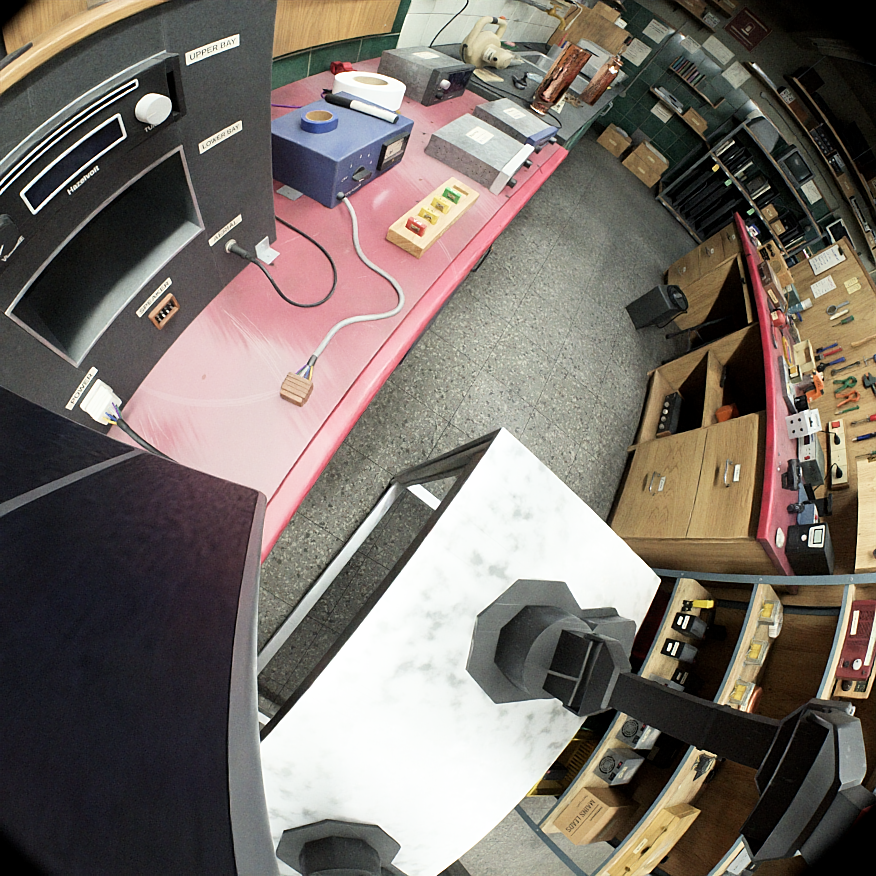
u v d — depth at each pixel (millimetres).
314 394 390
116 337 249
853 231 1209
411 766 364
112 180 138
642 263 2096
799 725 64
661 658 931
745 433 933
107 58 55
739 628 899
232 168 244
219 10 82
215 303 375
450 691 409
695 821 410
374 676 388
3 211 62
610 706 269
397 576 427
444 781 368
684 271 1848
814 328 1075
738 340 1208
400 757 365
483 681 416
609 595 512
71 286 216
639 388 1751
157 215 257
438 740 385
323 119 371
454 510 466
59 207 102
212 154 208
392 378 1334
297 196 437
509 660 394
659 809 442
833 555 594
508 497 492
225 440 351
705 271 1602
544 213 1858
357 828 303
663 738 788
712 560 966
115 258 237
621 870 325
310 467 373
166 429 332
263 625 1018
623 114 2297
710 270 1561
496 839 975
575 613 477
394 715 380
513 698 421
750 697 569
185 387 347
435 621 426
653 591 544
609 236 2035
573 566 501
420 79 524
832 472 765
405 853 307
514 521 487
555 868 953
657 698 220
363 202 468
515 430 1443
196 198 234
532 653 370
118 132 103
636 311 1804
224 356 367
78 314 217
